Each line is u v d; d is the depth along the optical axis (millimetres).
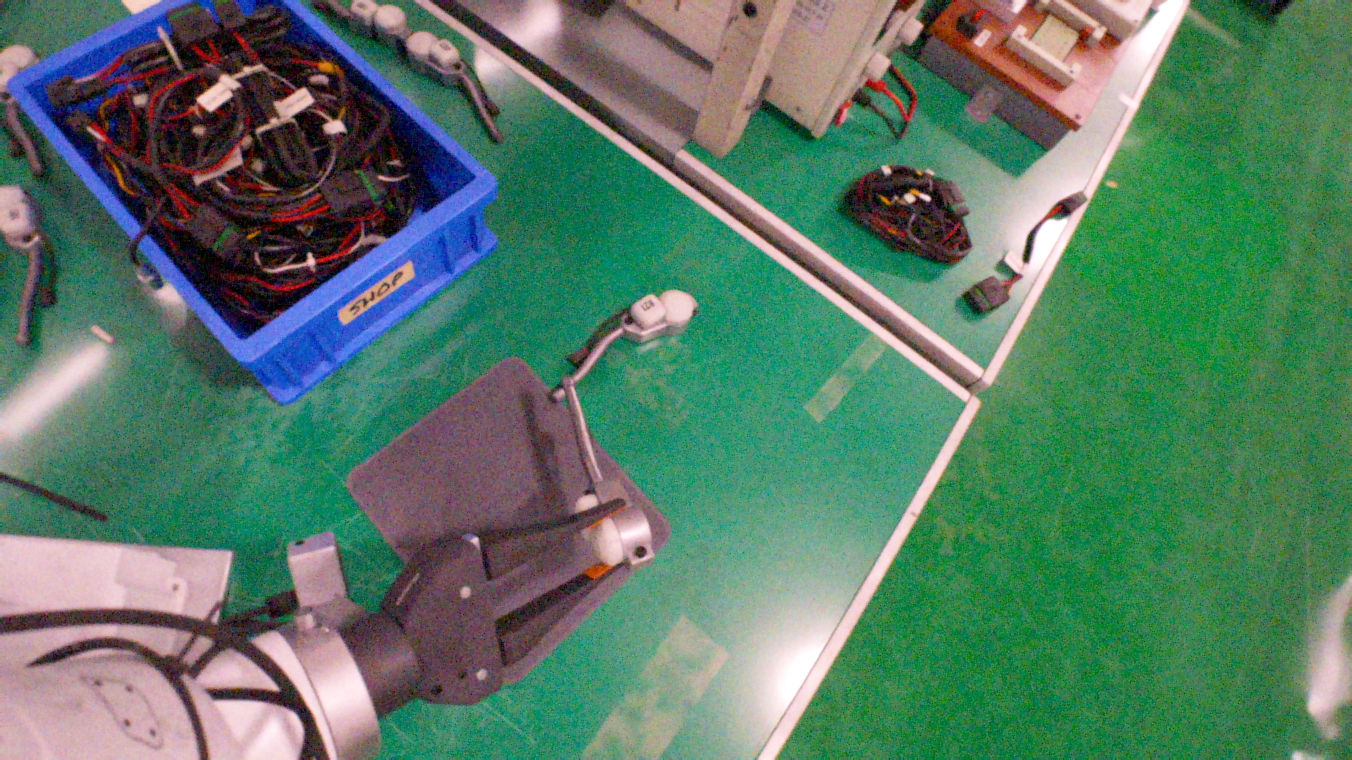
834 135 764
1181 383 1711
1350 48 2602
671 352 623
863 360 651
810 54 672
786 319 656
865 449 614
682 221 683
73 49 532
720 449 593
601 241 658
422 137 568
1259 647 1449
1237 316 1843
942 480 1491
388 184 544
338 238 528
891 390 643
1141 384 1688
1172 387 1701
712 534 562
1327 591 1535
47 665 184
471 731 477
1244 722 1373
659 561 546
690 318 640
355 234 521
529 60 755
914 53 846
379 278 506
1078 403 1632
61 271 562
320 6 716
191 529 500
